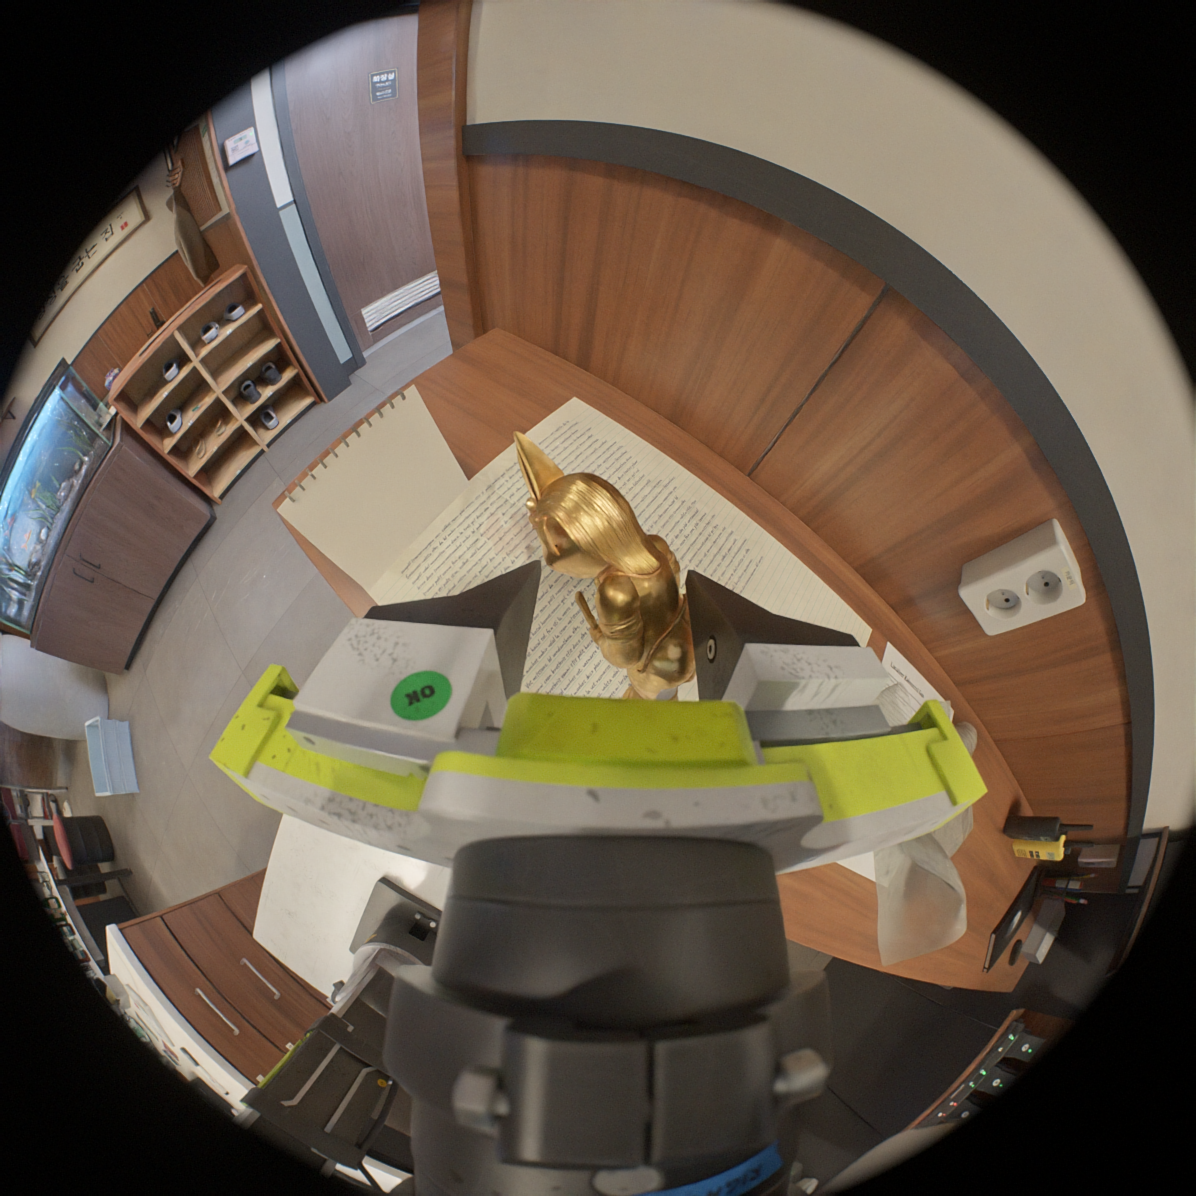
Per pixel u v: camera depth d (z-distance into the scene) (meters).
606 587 0.116
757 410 0.295
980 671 0.287
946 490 0.209
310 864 0.290
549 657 0.286
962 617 0.272
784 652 0.075
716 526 0.340
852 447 0.254
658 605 0.122
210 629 1.007
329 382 1.302
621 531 0.114
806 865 0.058
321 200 0.579
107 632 0.626
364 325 1.367
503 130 0.129
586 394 0.372
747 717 0.073
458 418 0.344
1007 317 0.078
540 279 0.300
